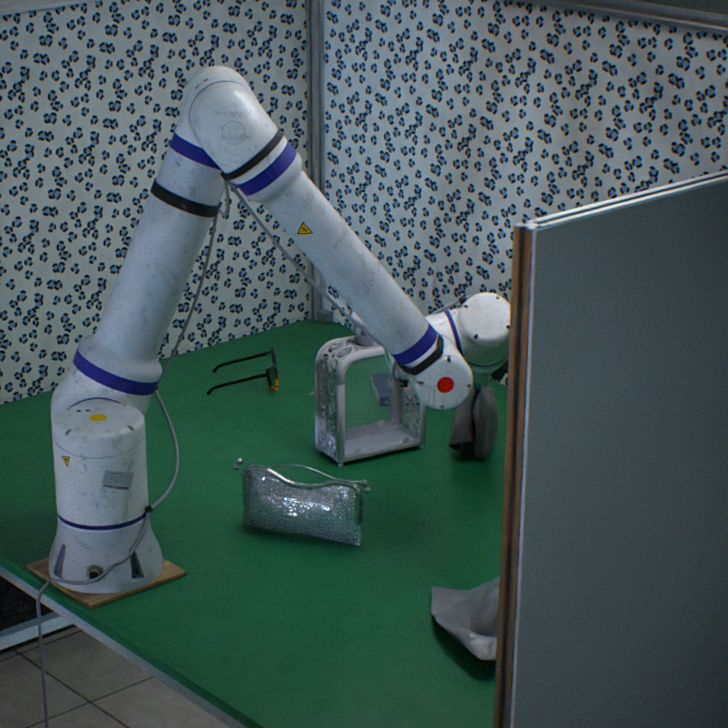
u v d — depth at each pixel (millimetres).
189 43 4001
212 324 4282
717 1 4663
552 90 3657
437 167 3991
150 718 4205
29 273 3936
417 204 4075
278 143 2959
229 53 4073
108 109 3928
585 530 2223
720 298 2247
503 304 3242
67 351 4058
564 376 2111
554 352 2088
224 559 3252
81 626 3129
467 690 2801
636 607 2337
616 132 3549
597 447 2188
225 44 4059
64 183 3919
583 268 2075
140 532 3139
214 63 4057
